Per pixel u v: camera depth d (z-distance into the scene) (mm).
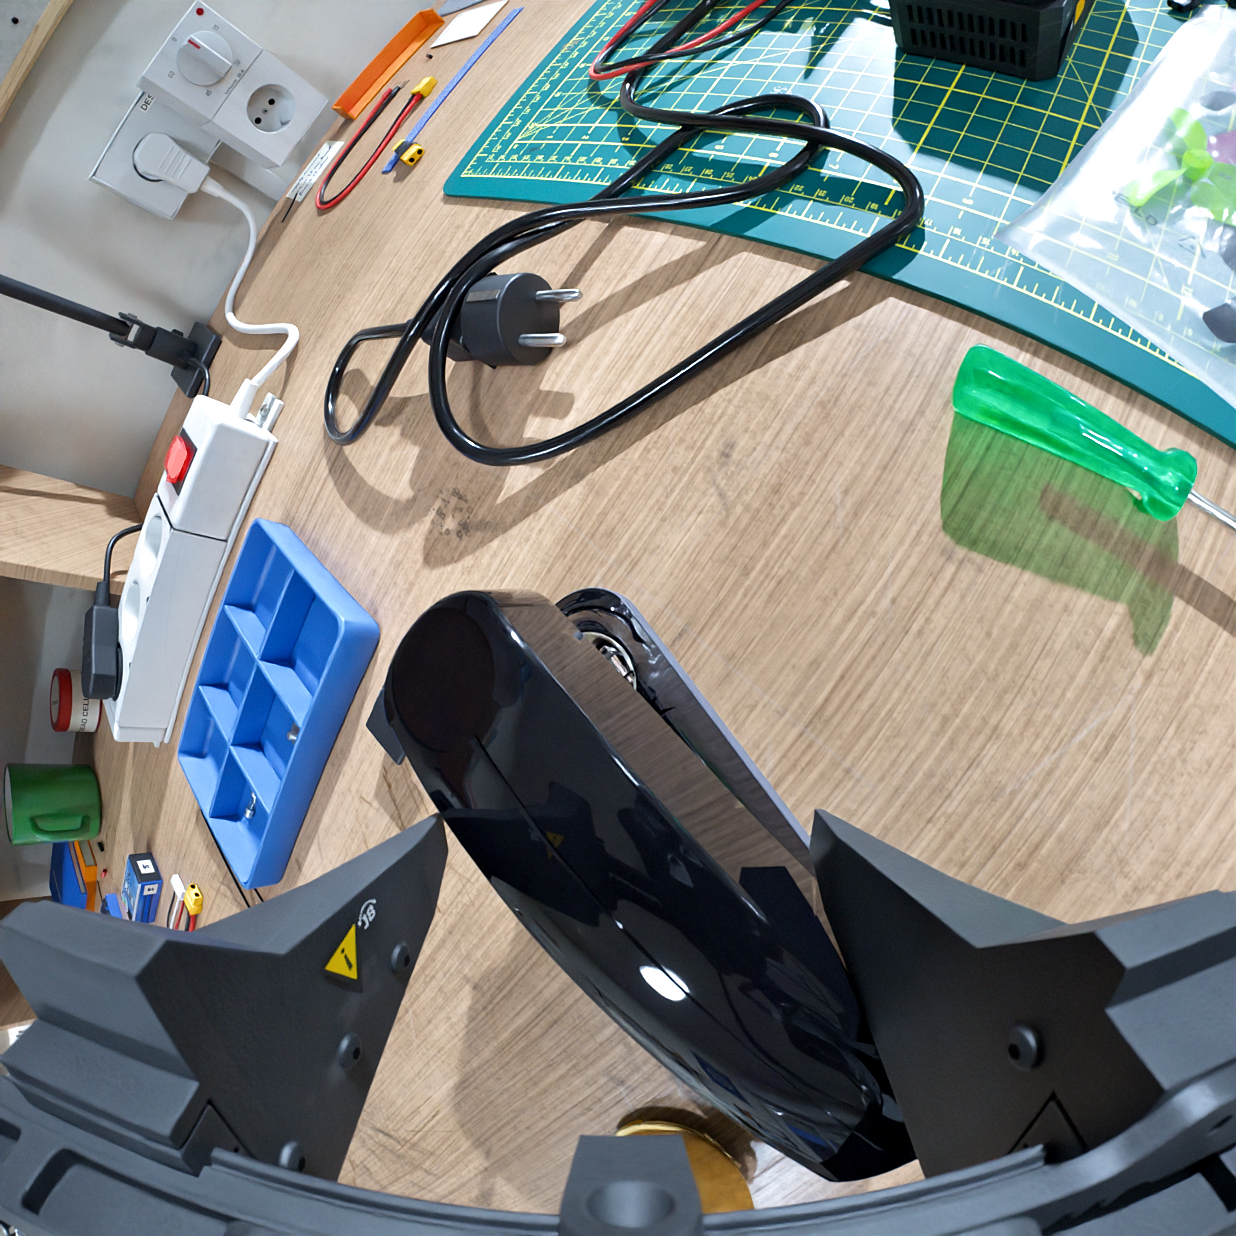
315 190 362
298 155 398
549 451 200
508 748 105
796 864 117
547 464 210
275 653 258
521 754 104
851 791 150
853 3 168
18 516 296
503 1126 185
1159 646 115
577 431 196
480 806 107
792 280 174
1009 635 135
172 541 282
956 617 142
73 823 395
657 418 191
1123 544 122
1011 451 139
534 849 102
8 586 387
